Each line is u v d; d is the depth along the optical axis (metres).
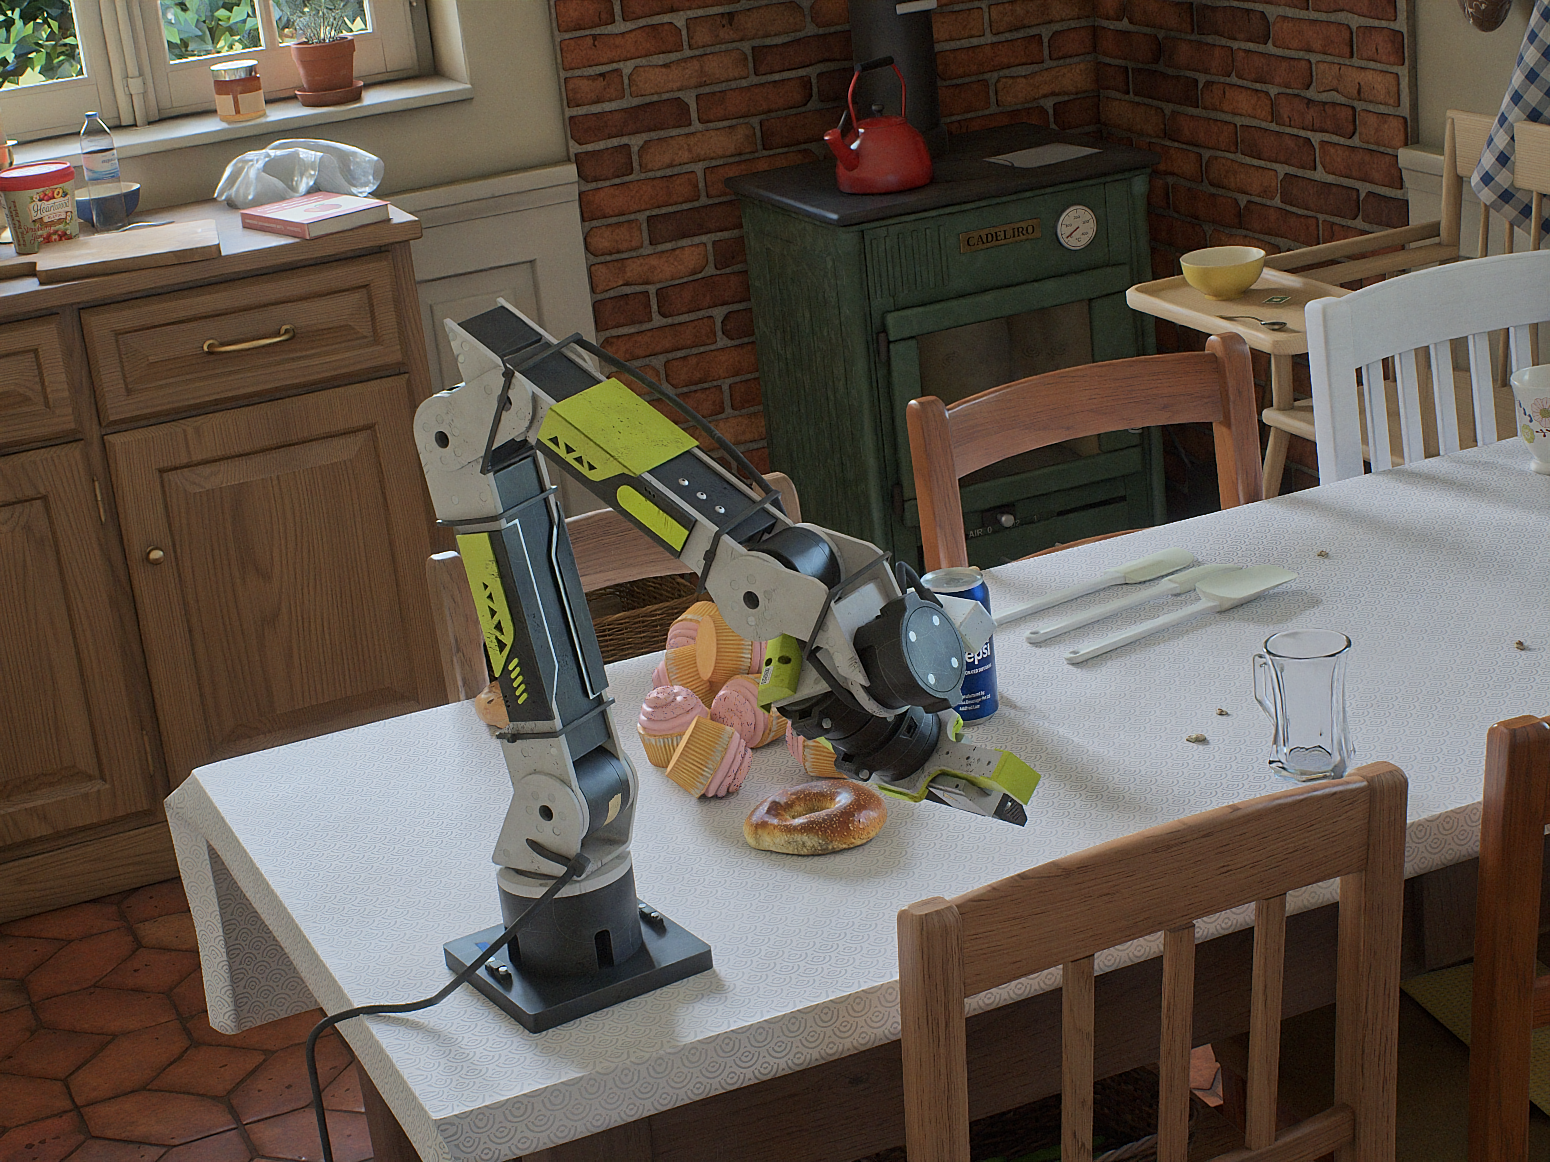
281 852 2.190
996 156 4.461
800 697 1.717
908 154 4.258
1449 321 2.893
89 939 3.922
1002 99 4.820
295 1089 3.440
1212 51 4.514
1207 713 2.256
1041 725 2.270
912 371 4.272
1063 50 4.844
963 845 2.066
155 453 3.898
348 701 4.115
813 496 4.540
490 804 2.237
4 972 3.850
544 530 1.847
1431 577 2.500
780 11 4.615
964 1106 1.823
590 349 1.802
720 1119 1.916
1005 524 4.394
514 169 4.522
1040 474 4.413
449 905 2.063
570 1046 1.835
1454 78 3.986
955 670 1.696
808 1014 1.850
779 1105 1.932
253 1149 3.316
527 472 1.837
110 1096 3.476
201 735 4.032
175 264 3.830
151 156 4.282
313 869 2.152
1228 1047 2.399
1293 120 4.341
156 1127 3.386
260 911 2.175
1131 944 1.942
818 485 4.518
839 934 1.949
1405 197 4.132
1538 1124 2.221
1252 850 1.831
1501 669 2.278
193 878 2.419
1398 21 4.050
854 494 4.378
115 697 3.966
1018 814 1.814
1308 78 4.284
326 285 3.934
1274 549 2.616
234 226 4.045
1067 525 4.469
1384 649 2.347
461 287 4.525
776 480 2.592
